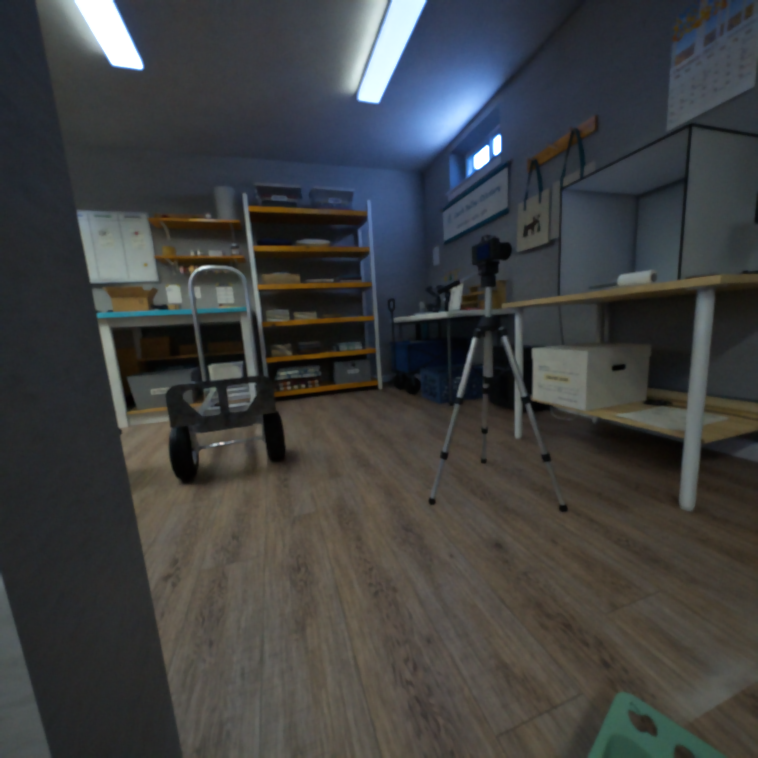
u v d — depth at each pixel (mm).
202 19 1812
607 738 450
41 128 182
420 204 3849
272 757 517
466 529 1052
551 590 797
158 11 1752
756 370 1353
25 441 146
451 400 2619
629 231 1684
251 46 2001
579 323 2101
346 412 2637
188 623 771
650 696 565
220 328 3378
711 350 1484
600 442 1687
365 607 783
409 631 714
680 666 609
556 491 1120
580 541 962
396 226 3797
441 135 3082
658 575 820
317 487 1401
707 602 737
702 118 1427
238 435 2212
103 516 200
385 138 3071
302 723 559
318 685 617
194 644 717
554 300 1424
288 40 1977
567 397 1522
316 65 2176
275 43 1992
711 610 717
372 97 2423
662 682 585
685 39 1446
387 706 576
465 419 2237
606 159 1831
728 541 922
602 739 449
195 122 2668
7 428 137
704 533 961
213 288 3311
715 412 1308
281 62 2134
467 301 2936
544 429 1936
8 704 133
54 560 155
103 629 187
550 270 2269
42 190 177
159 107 2471
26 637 135
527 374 2237
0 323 139
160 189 3071
